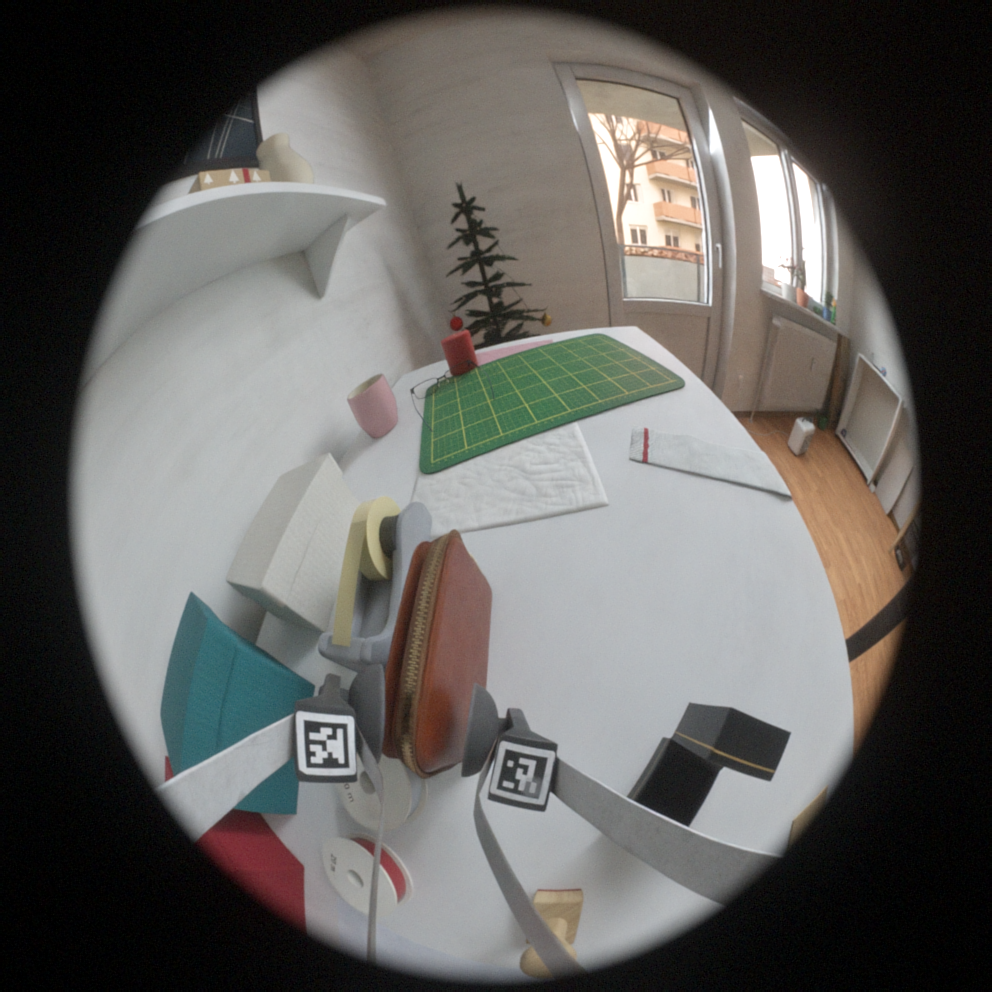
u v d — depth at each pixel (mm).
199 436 158
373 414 395
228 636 91
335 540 242
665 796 60
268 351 266
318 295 359
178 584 110
